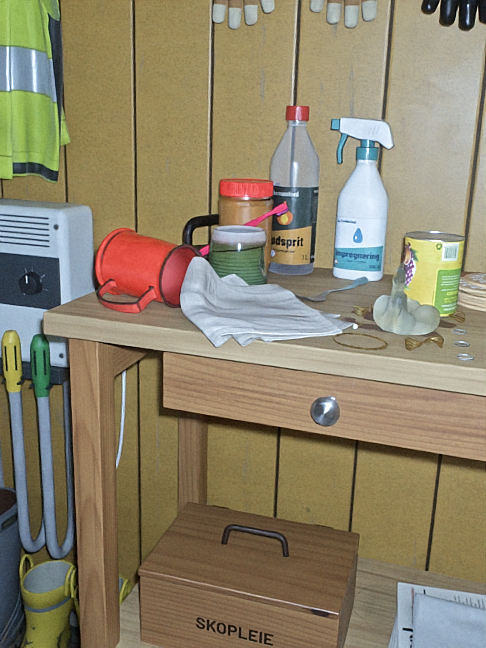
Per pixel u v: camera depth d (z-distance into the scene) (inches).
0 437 61.29
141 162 50.43
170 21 47.15
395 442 31.80
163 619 41.40
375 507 51.37
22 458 53.27
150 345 33.47
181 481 53.06
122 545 59.95
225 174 48.62
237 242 38.99
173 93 48.36
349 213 43.14
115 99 49.86
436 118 43.34
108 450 38.09
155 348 33.43
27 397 59.21
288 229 44.08
